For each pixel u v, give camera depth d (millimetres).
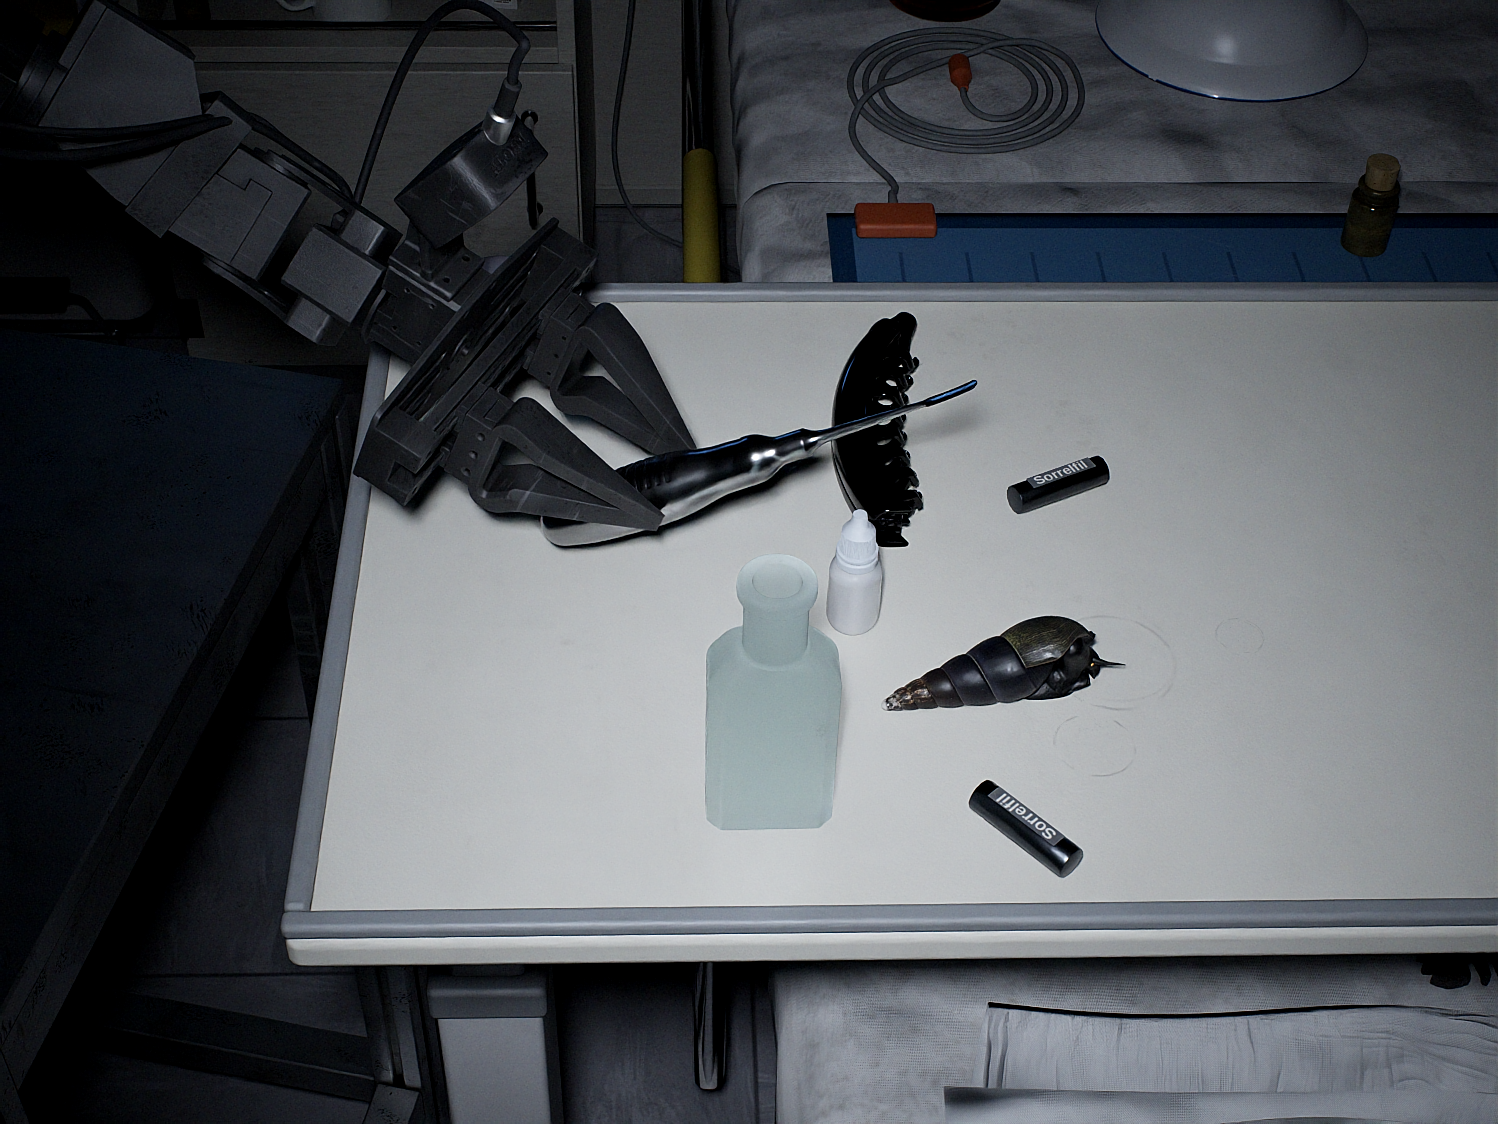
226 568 1095
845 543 885
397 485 853
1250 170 1677
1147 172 1675
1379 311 1091
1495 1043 1023
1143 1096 1056
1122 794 858
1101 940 813
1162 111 1726
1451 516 981
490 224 2230
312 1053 1675
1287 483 995
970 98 1732
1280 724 887
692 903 815
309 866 815
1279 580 948
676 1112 1802
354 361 2352
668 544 957
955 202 1625
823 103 1724
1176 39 1747
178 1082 1813
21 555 1098
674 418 904
